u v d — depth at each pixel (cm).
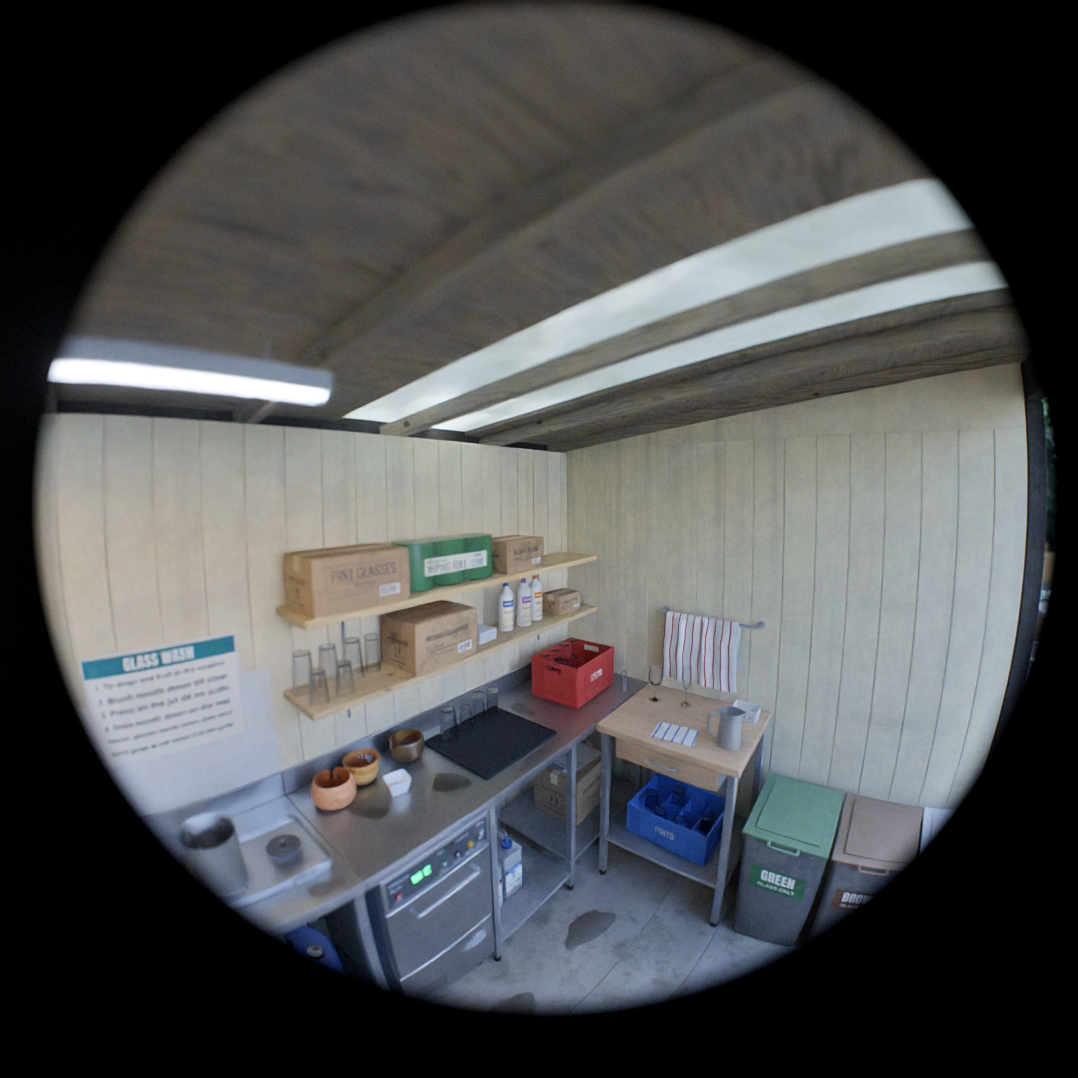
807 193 69.3
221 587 140.8
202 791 131.5
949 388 167.0
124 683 115.5
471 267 74.5
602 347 130.6
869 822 162.8
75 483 106.9
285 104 43.5
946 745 167.0
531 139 56.0
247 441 146.9
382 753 186.5
